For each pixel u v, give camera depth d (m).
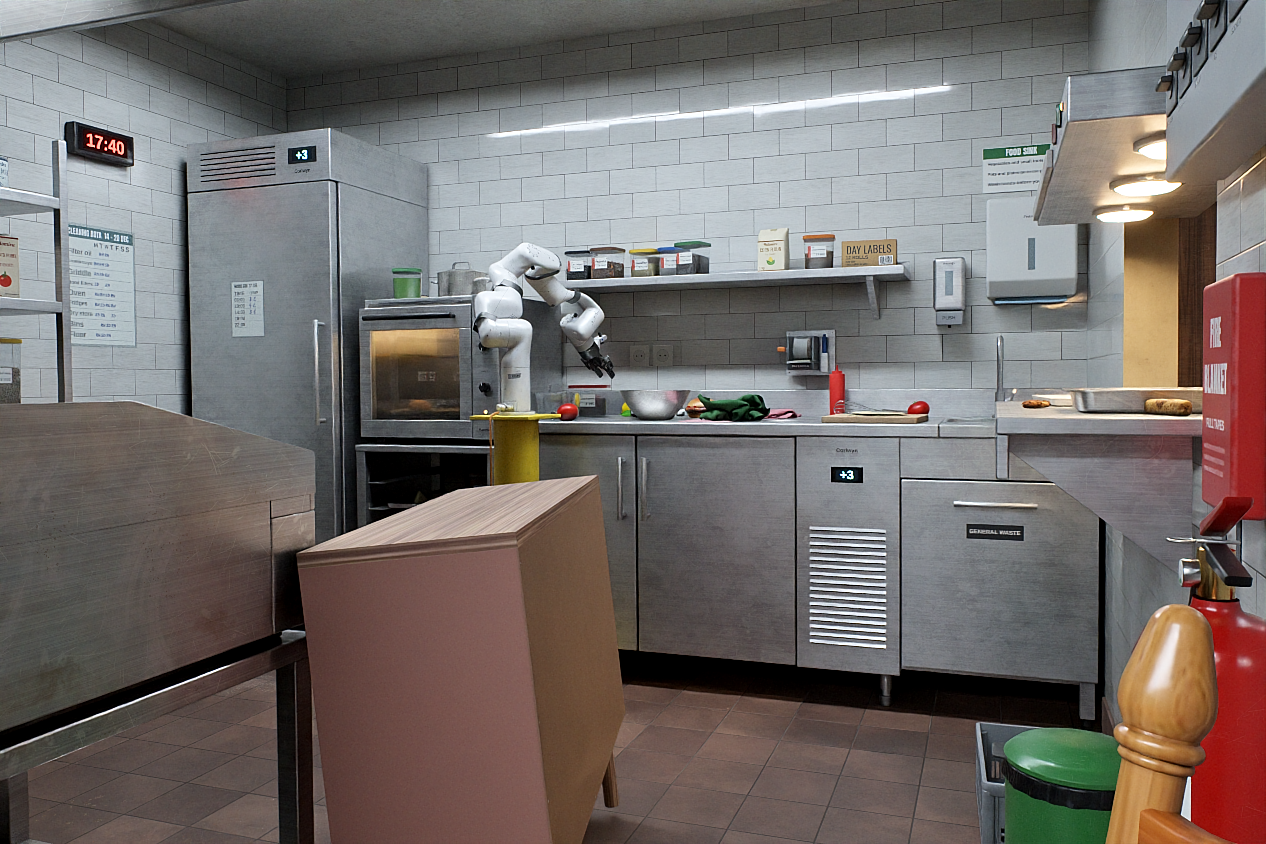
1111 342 2.726
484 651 1.511
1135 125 1.521
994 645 2.960
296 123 4.574
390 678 1.528
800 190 3.784
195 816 2.386
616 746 2.819
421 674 1.522
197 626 1.372
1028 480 2.918
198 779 2.609
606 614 2.280
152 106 3.857
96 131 3.563
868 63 3.682
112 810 2.424
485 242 4.255
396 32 3.991
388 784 1.533
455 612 1.514
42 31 1.625
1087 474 1.590
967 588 2.982
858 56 3.694
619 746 2.819
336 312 3.730
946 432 2.978
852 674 3.487
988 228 3.434
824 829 2.289
